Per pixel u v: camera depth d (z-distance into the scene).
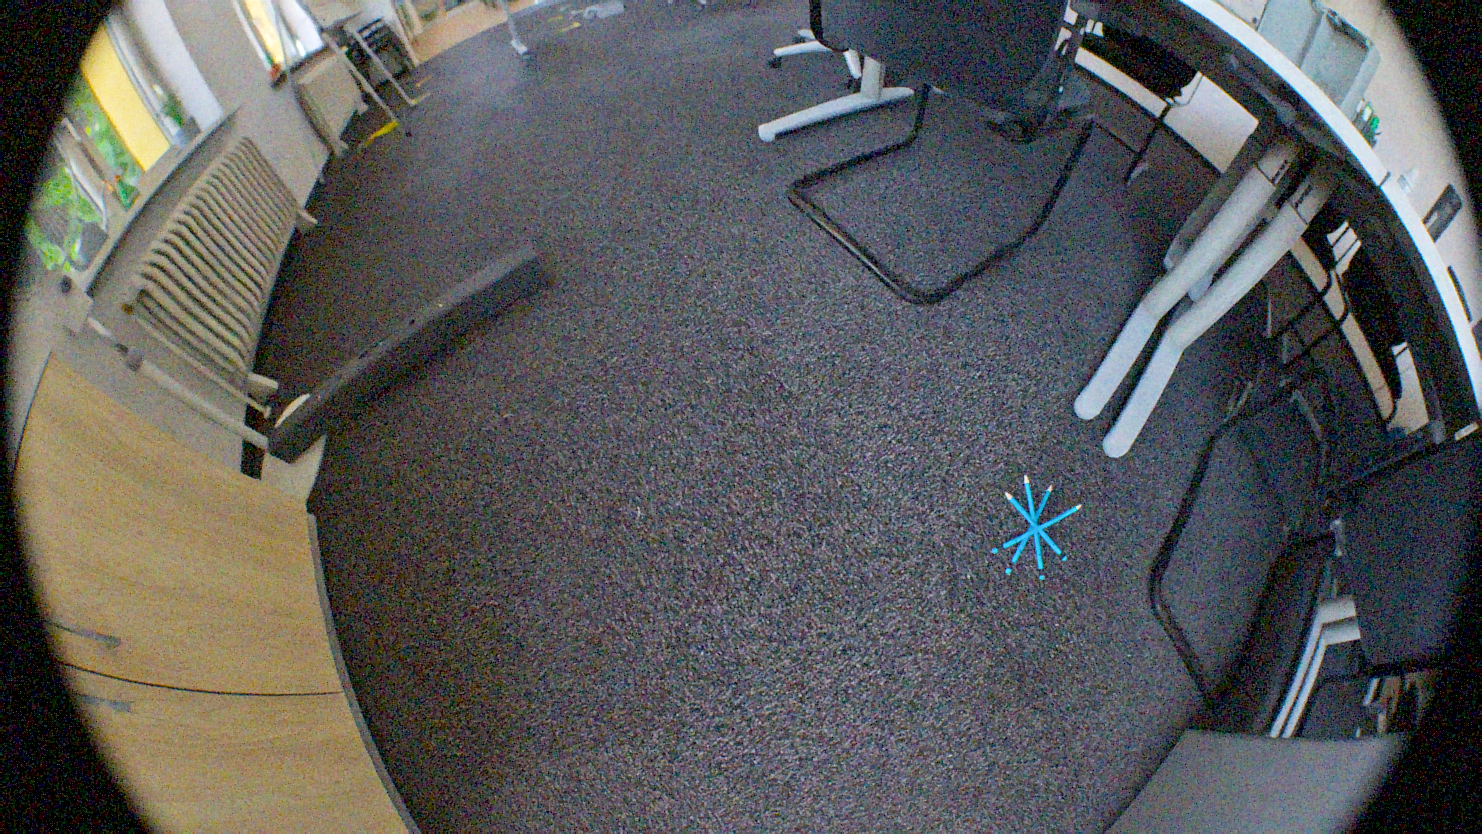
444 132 1.421
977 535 0.606
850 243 0.857
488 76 1.759
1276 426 0.520
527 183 1.090
